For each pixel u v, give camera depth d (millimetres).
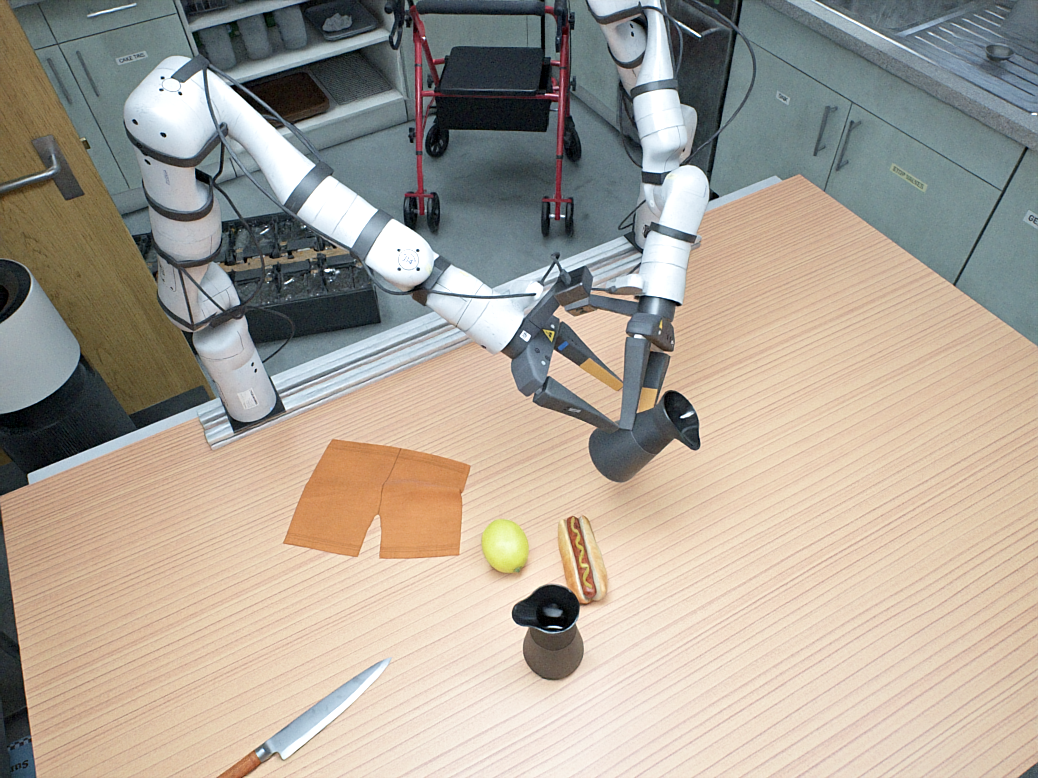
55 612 1275
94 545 1353
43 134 1623
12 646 1552
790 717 1128
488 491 1395
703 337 1618
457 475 1417
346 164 3356
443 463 1435
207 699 1175
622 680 1171
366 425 1501
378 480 1413
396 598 1269
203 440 1492
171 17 2737
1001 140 1869
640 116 1167
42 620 1267
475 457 1444
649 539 1322
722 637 1208
